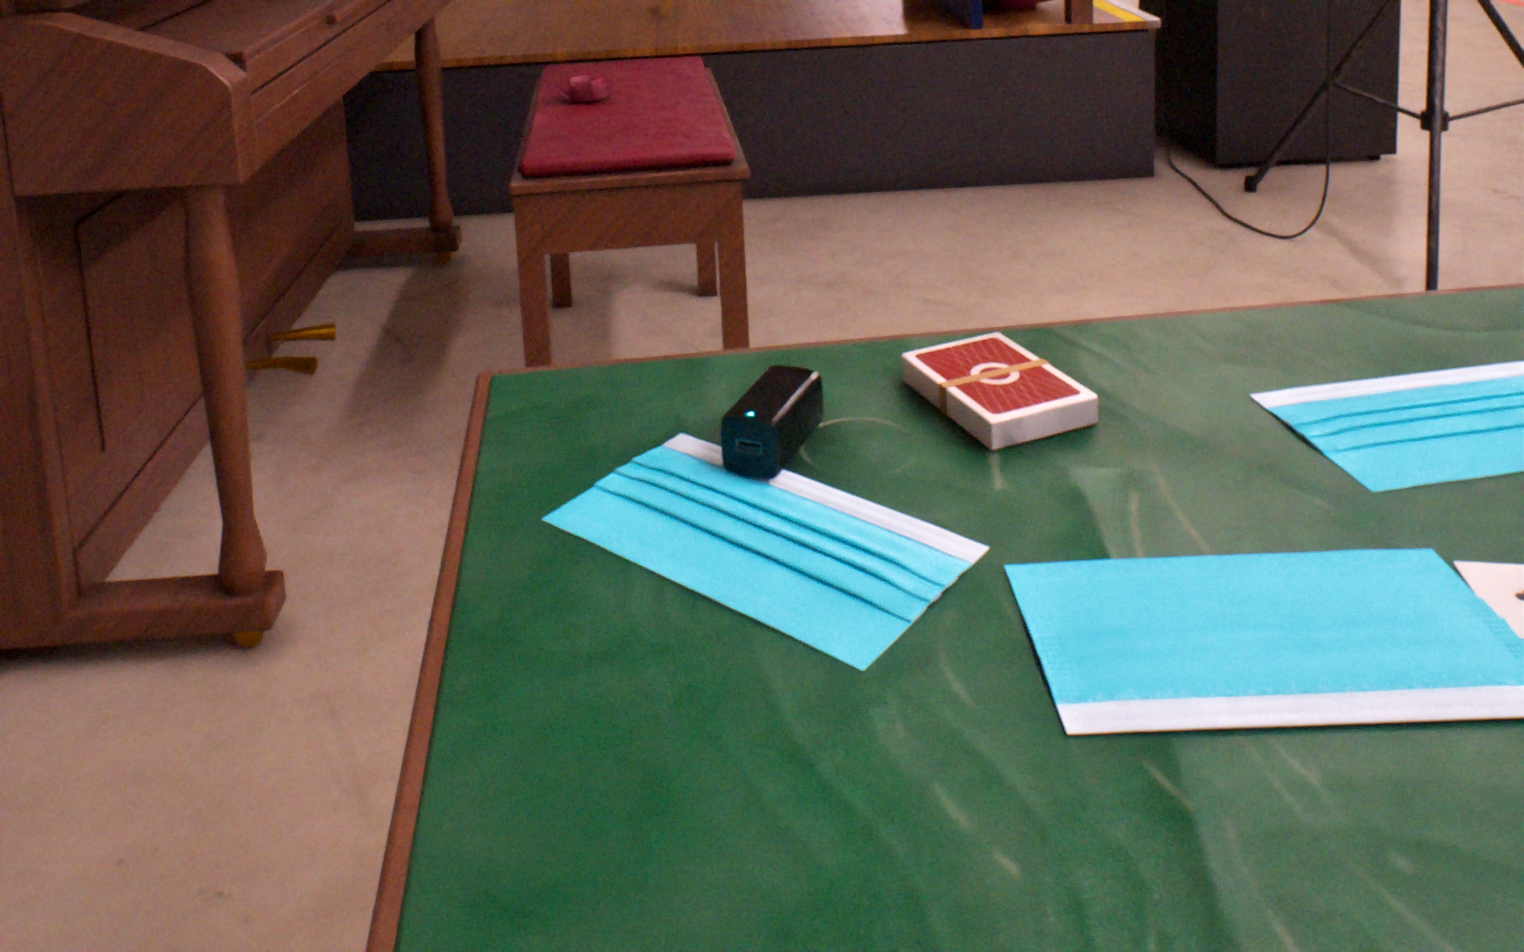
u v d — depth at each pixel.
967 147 3.417
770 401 0.630
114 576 1.854
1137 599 0.513
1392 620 0.488
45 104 1.542
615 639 0.508
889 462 0.630
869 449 0.643
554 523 0.591
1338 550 0.543
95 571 1.710
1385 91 3.441
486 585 0.547
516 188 1.956
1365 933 0.365
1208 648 0.477
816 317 2.628
